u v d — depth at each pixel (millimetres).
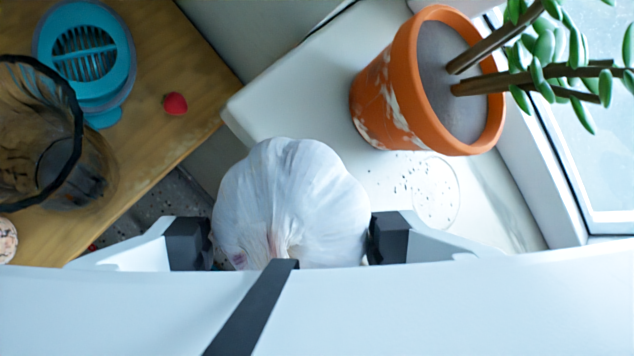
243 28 313
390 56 201
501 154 371
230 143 570
